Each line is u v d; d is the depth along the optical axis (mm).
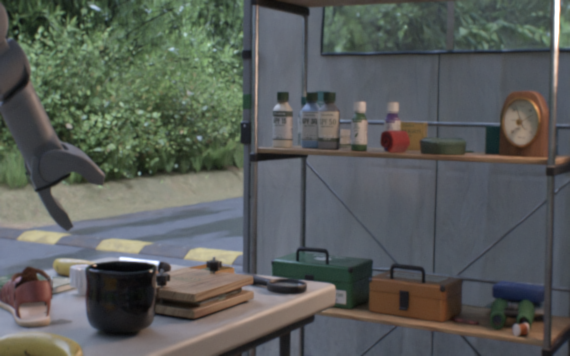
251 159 2998
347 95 3385
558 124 2869
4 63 1500
